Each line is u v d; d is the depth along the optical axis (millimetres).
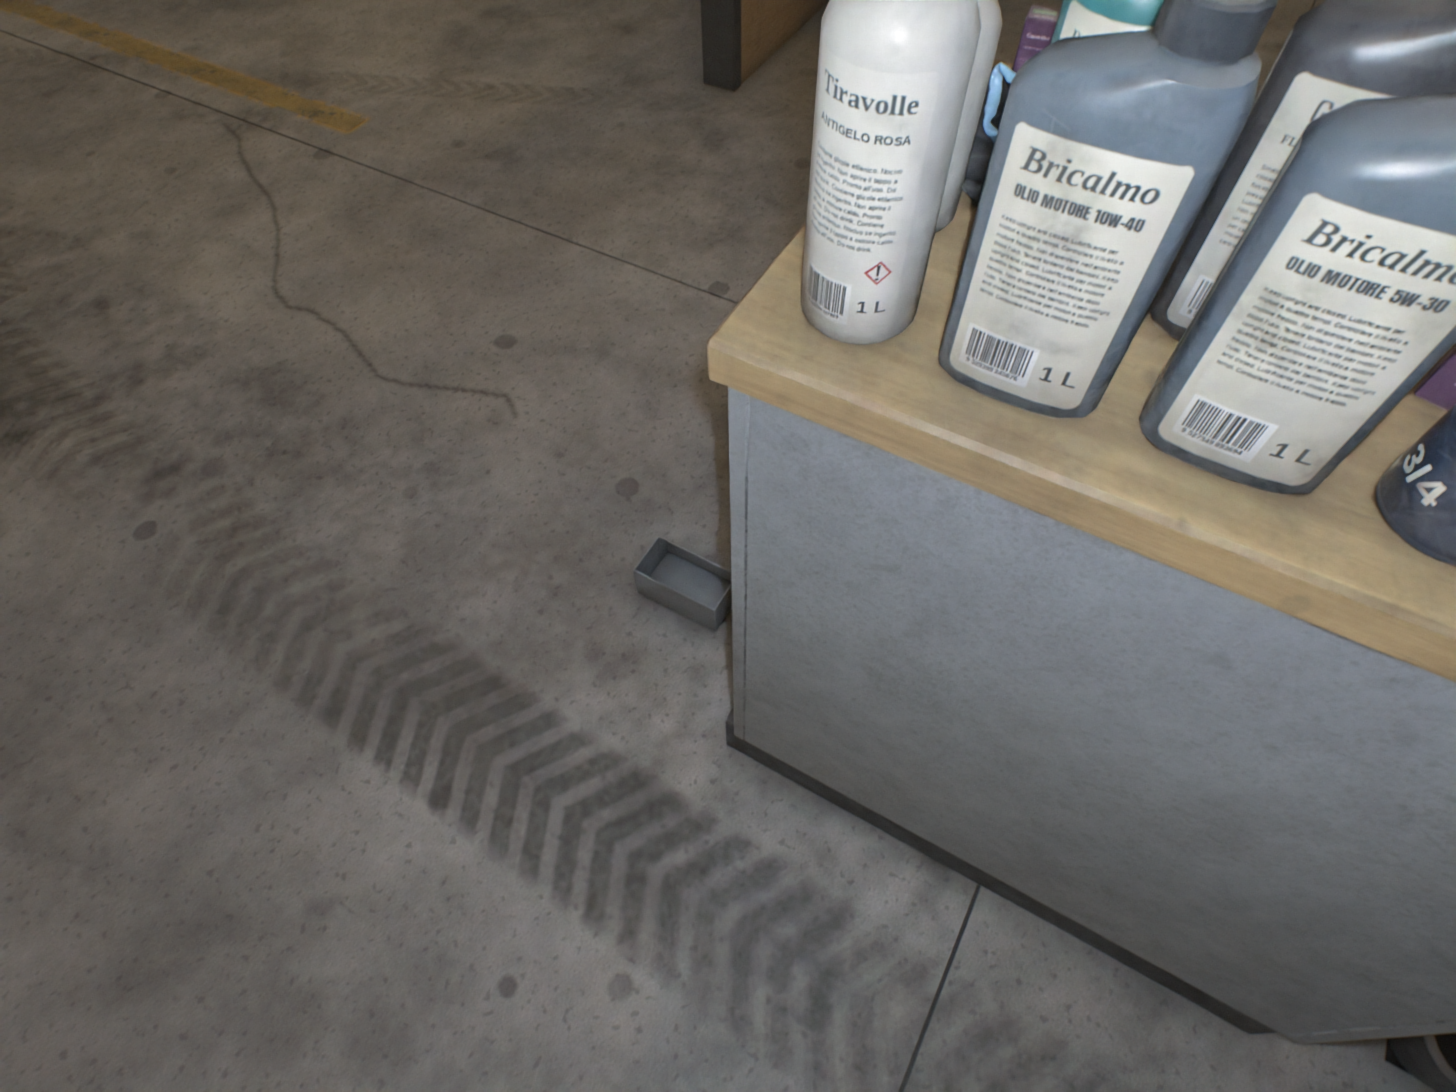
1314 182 358
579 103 2352
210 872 1202
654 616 1422
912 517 605
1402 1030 809
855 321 541
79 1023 1098
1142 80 358
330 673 1375
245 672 1379
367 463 1626
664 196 2097
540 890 1179
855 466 595
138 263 1990
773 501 685
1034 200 416
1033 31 630
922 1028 1080
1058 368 484
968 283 480
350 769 1283
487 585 1464
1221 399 451
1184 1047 1057
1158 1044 1059
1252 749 603
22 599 1468
